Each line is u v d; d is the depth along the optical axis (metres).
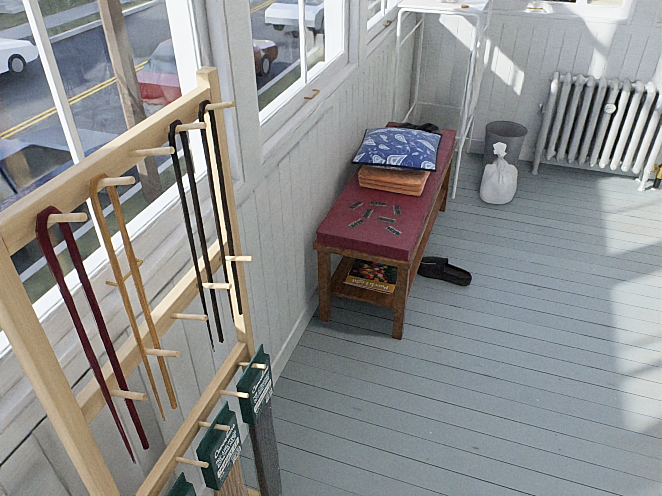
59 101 0.853
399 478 1.651
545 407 1.861
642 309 2.260
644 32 2.774
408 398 1.895
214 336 1.429
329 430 1.791
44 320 0.908
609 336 2.134
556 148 3.270
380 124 2.778
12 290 0.535
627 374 1.976
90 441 0.700
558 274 2.452
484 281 2.414
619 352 2.065
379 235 1.919
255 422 1.143
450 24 3.070
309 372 1.993
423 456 1.711
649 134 2.872
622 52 2.857
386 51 2.599
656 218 2.827
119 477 1.129
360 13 2.103
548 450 1.725
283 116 1.687
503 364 2.020
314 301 2.225
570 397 1.894
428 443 1.749
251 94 1.369
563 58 2.972
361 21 2.135
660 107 2.779
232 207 0.956
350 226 1.963
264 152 1.537
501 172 2.913
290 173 1.723
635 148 2.943
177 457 0.939
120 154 0.652
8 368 0.849
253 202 1.498
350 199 2.120
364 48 2.249
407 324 2.195
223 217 0.956
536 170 3.204
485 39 2.775
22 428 0.848
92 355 0.643
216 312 0.939
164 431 1.273
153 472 0.902
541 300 2.309
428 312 2.252
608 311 2.251
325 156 2.029
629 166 3.009
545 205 2.935
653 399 1.884
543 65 3.028
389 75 2.757
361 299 2.122
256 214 1.533
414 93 3.374
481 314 2.240
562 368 2.002
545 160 3.326
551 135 3.060
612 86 2.809
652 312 2.245
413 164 2.071
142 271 1.099
